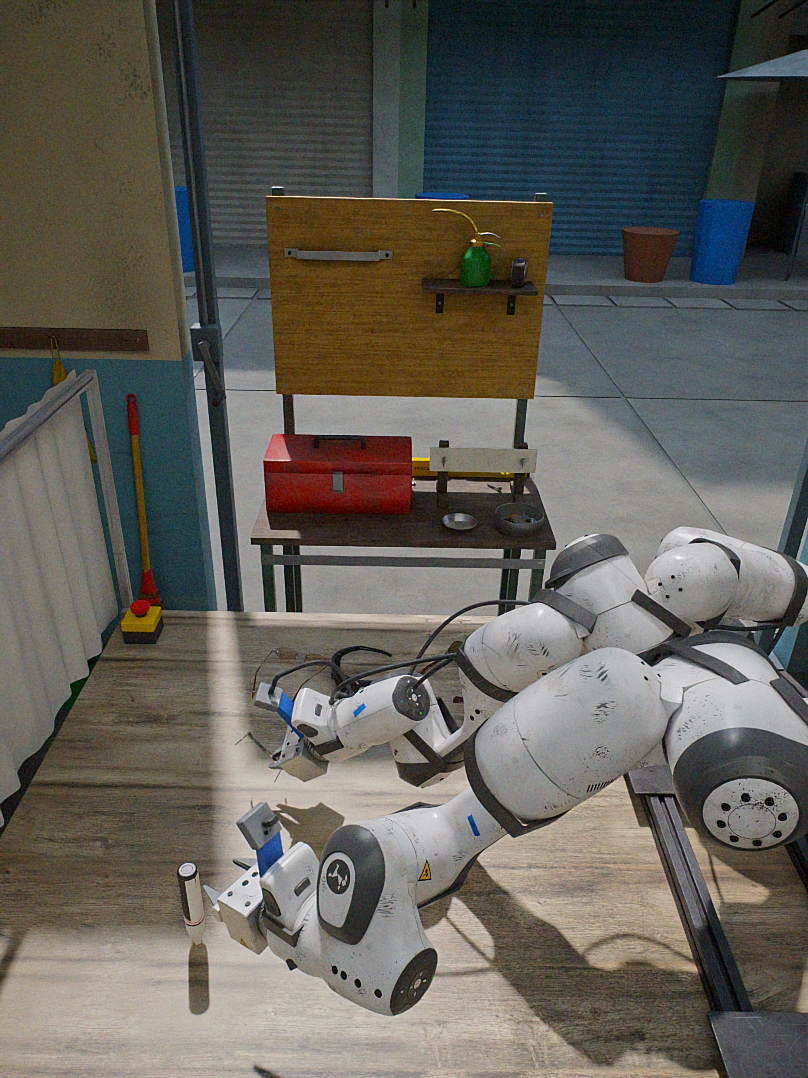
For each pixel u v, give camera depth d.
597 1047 1.028
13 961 1.111
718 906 1.213
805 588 1.220
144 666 1.688
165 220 2.226
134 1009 1.057
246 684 1.644
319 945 0.838
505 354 2.354
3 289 2.310
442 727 1.293
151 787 1.395
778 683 0.679
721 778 0.607
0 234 2.241
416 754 1.263
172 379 2.436
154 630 1.748
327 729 1.247
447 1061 1.009
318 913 0.825
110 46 2.034
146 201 2.203
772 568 1.221
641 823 1.349
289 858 0.877
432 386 2.398
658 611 1.065
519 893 1.225
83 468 1.639
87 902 1.195
